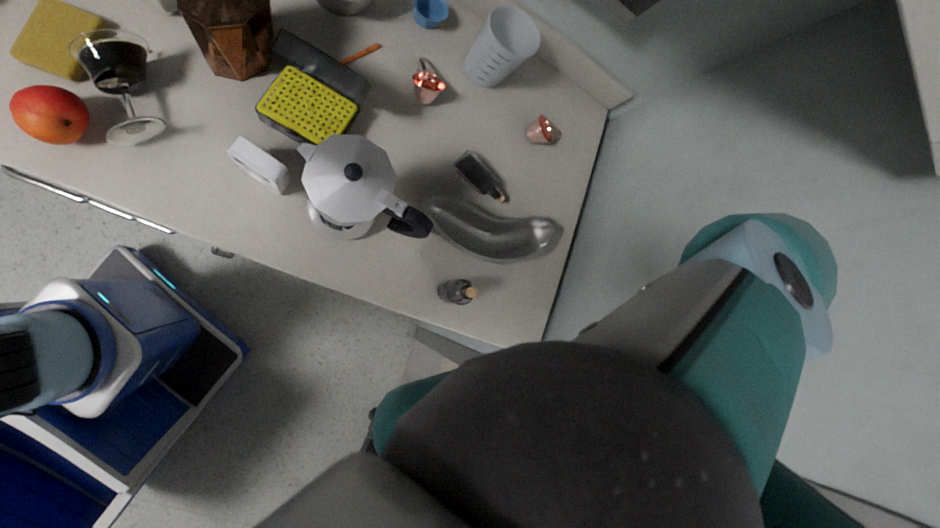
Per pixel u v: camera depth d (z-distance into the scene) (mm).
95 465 500
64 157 339
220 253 546
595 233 685
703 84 548
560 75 673
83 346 477
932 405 199
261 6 333
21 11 311
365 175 361
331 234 467
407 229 435
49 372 414
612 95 681
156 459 665
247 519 1177
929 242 227
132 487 544
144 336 627
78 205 930
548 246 609
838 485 236
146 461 620
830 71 343
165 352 731
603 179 722
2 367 332
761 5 388
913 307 228
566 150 678
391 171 380
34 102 277
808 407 285
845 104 320
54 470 762
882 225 266
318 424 1303
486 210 604
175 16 387
